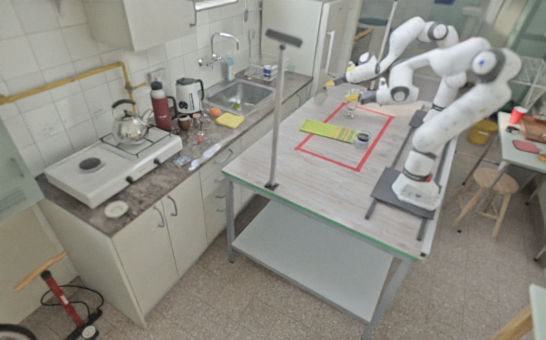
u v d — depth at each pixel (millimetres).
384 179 1598
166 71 1987
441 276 2147
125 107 1808
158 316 1849
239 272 2110
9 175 1184
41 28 1301
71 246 1636
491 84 1084
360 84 4917
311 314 1896
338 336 1797
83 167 1384
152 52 1839
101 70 1546
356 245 2044
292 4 2471
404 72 1411
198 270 2110
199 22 2091
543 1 3633
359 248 2025
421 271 2174
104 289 1769
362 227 1362
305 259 1940
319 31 2485
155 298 1759
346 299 1736
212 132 1865
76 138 1609
